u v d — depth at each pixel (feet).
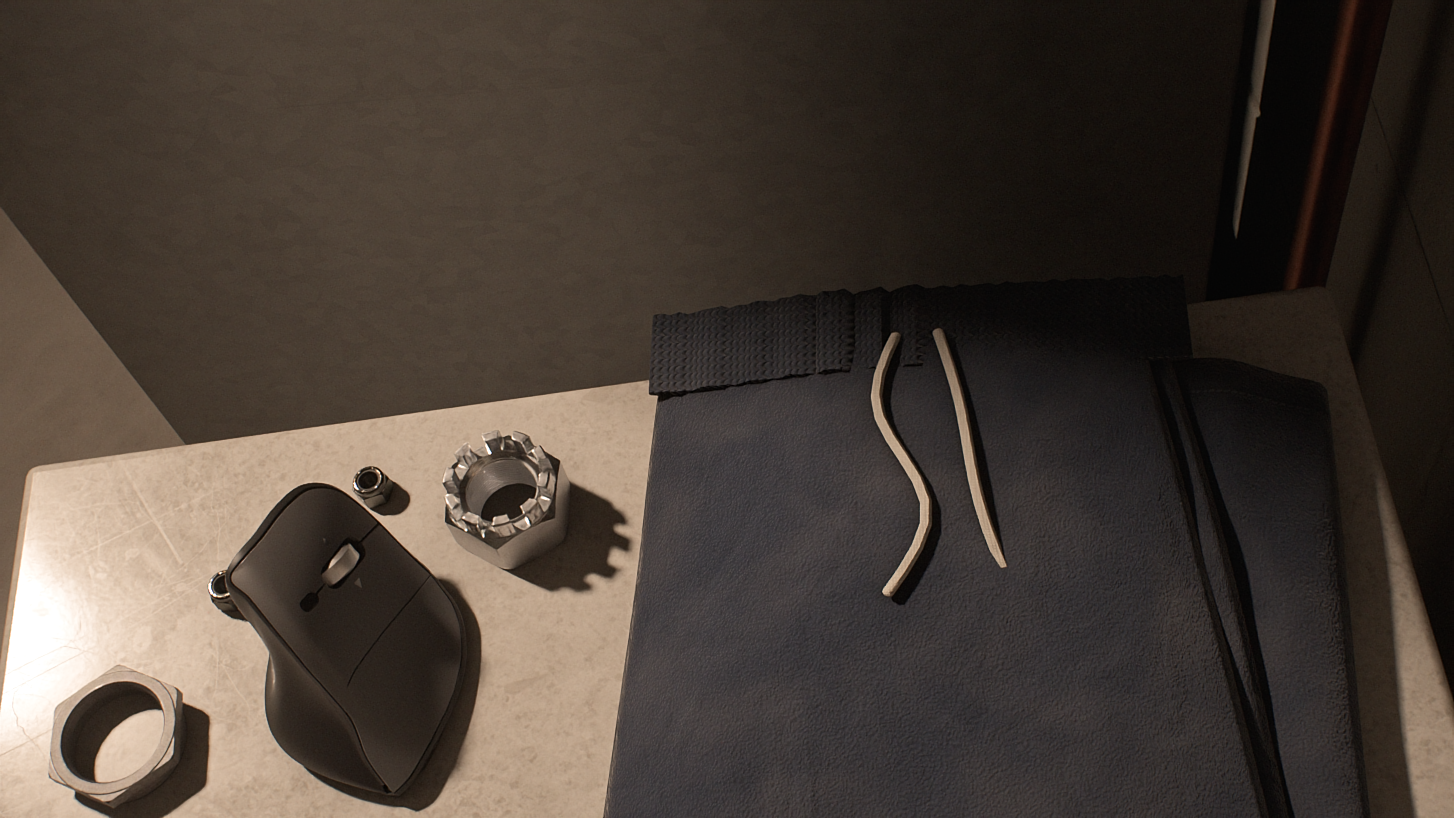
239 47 2.848
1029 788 2.101
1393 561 2.309
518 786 2.318
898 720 2.161
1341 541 2.278
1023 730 2.137
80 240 3.219
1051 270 3.517
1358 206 3.328
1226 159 4.399
